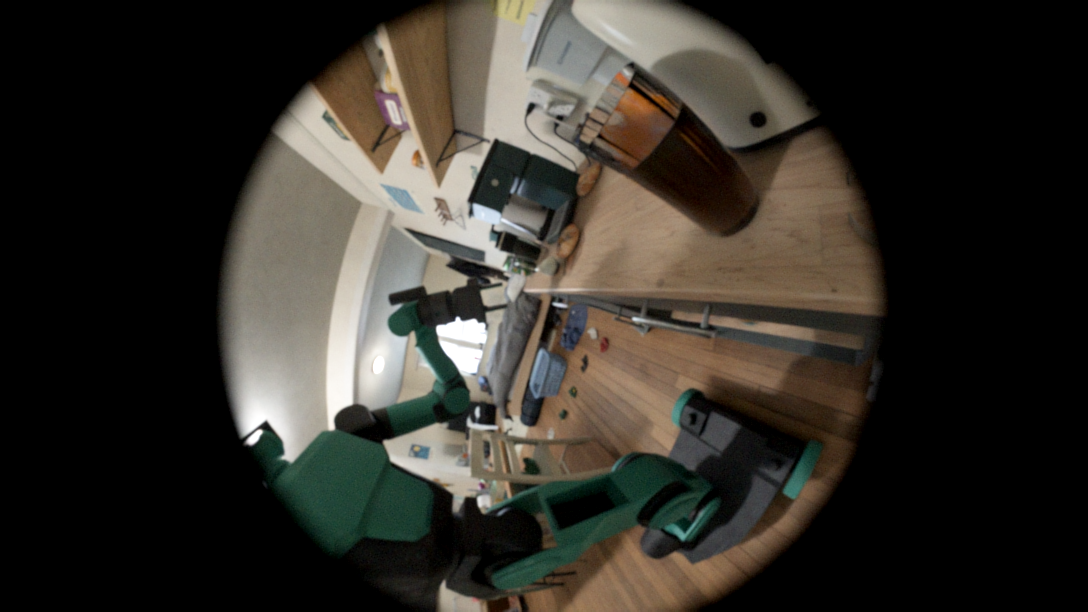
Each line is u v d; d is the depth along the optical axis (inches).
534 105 16.76
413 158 24.16
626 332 60.50
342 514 5.32
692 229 7.10
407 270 143.34
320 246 48.69
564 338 98.73
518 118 20.71
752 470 16.52
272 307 32.73
